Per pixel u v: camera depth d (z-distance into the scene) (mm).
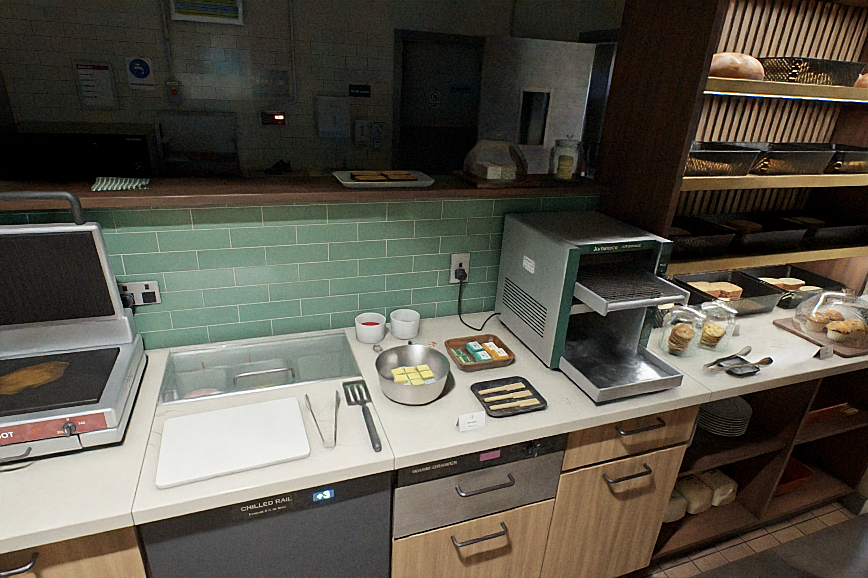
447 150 6445
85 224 1213
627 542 1768
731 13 1818
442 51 5942
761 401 2039
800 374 1666
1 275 1188
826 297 2206
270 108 4368
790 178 1770
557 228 1606
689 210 2125
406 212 1700
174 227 1471
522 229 1651
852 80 1754
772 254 1904
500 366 1592
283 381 1611
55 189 1369
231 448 1178
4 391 1150
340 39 4342
